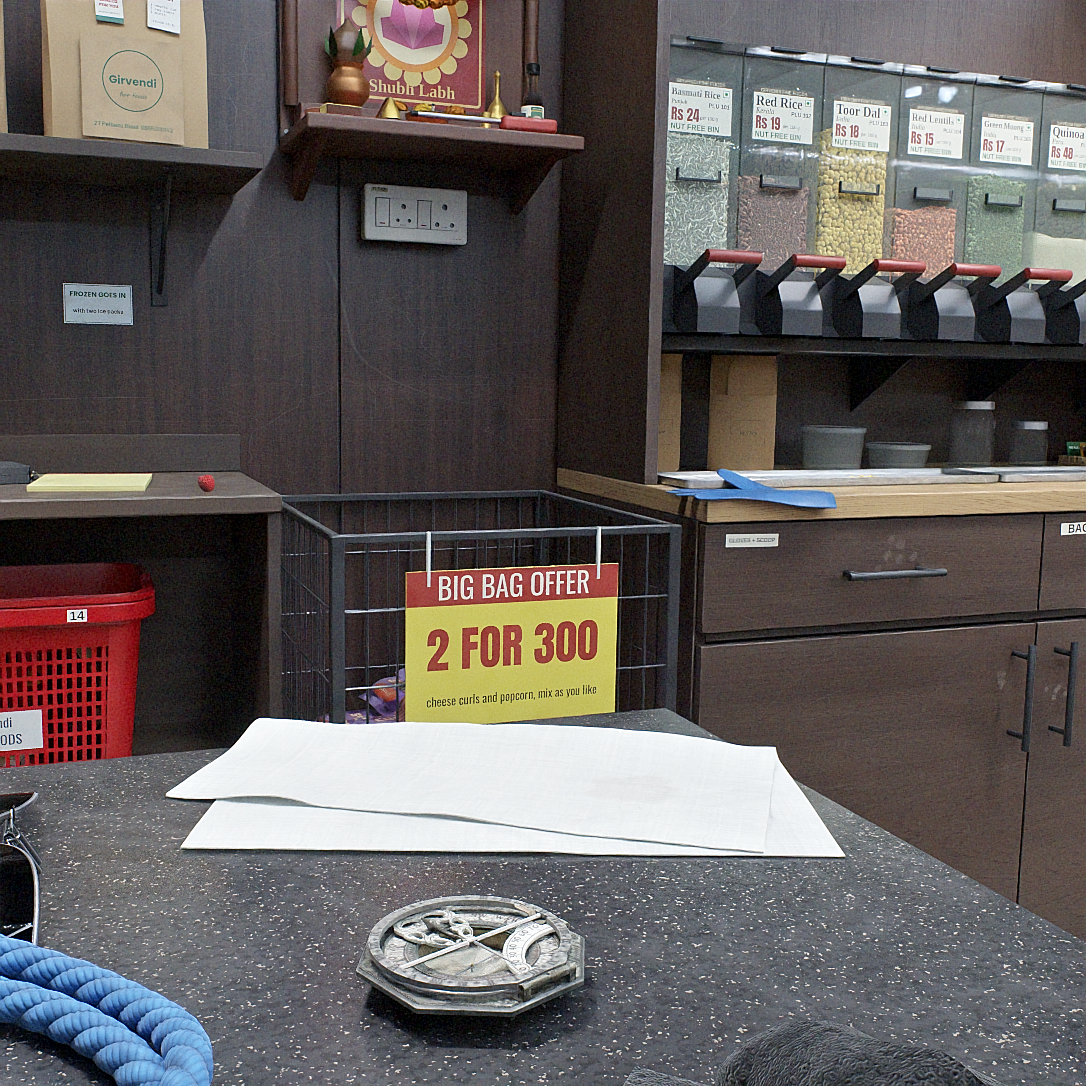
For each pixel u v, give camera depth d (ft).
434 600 5.336
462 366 7.068
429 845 1.449
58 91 5.560
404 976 1.055
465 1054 1.020
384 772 1.706
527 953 1.130
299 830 1.489
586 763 1.736
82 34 5.522
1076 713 6.678
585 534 5.566
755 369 7.017
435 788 1.630
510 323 7.138
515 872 1.393
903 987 1.145
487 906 1.303
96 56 5.559
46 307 6.246
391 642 7.127
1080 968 1.188
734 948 1.217
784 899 1.333
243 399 6.653
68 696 5.738
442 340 7.006
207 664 6.725
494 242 7.042
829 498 5.851
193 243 6.460
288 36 6.373
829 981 1.154
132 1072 0.927
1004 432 8.453
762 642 5.907
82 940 1.210
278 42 6.447
